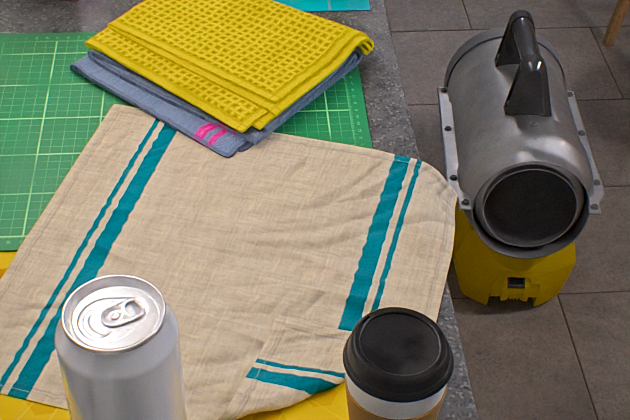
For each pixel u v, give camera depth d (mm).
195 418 741
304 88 976
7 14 1102
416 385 637
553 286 2022
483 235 1910
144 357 579
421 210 897
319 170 930
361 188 914
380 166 936
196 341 791
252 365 776
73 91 1005
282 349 786
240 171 926
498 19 2795
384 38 1086
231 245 862
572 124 1959
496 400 1904
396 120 989
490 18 2797
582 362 1971
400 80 1035
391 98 1013
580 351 1990
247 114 950
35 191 904
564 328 2030
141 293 604
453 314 819
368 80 1033
